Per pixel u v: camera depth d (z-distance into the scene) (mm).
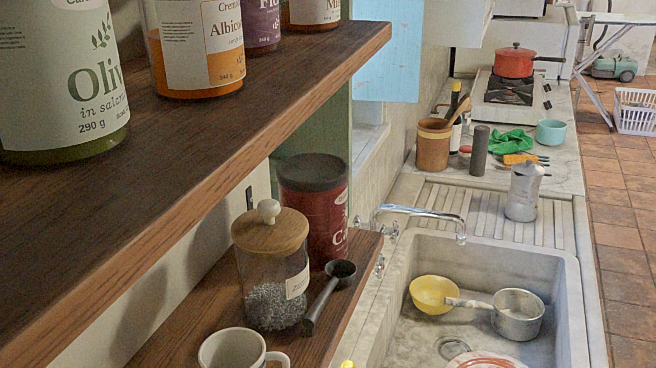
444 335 1439
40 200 274
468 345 1406
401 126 1838
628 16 4319
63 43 278
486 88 2490
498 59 2501
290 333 615
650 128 4538
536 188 1577
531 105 2261
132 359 584
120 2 499
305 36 593
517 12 2746
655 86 5534
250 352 552
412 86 1435
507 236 1566
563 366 1215
